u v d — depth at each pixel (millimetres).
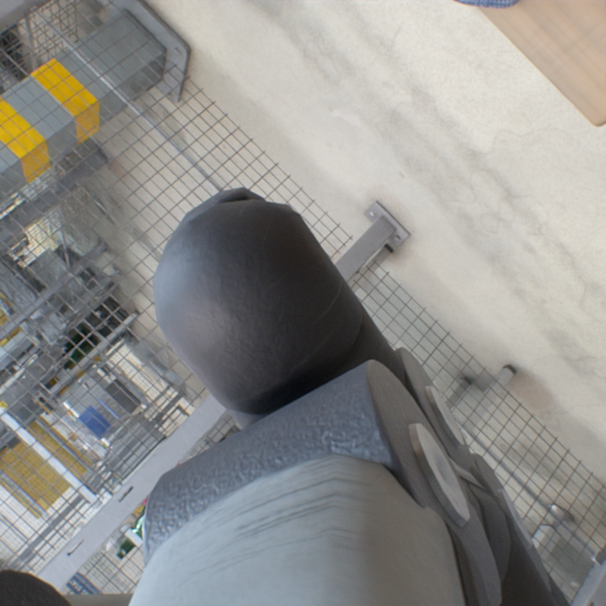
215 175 2547
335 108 1764
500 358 2108
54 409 5680
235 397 55
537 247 1623
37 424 6191
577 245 1528
